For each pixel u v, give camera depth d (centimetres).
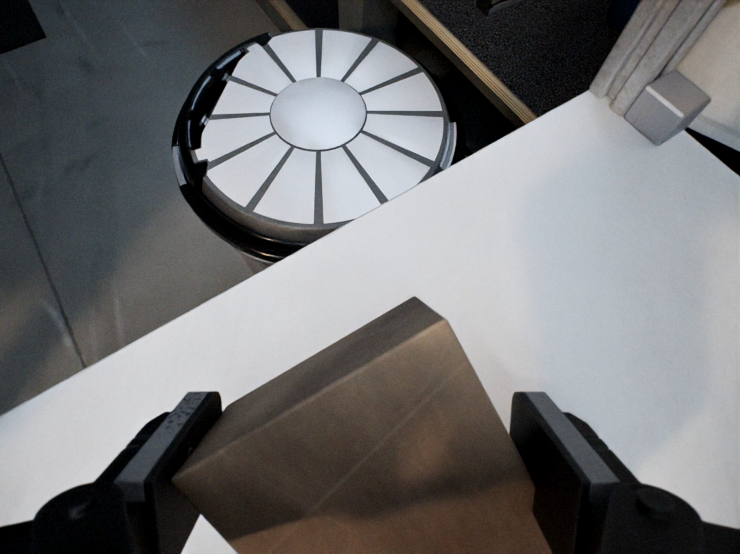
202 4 141.1
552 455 9.0
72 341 96.5
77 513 6.9
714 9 24.2
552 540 9.0
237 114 62.5
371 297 24.3
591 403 22.2
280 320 23.7
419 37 118.7
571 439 9.0
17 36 133.3
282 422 8.5
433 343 8.5
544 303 24.4
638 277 25.1
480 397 9.0
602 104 30.3
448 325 8.5
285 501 9.0
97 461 20.8
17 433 21.2
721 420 22.0
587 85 58.6
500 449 9.5
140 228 108.1
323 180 58.1
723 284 25.0
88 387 22.1
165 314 99.4
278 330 23.5
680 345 23.5
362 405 8.7
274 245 57.4
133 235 107.3
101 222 108.6
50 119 121.2
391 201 26.9
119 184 113.1
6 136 118.6
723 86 26.7
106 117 121.9
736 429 21.9
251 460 8.6
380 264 25.1
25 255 104.6
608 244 25.9
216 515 8.8
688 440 21.6
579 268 25.3
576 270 25.2
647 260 25.5
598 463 8.3
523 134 29.1
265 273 24.8
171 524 8.6
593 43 61.8
